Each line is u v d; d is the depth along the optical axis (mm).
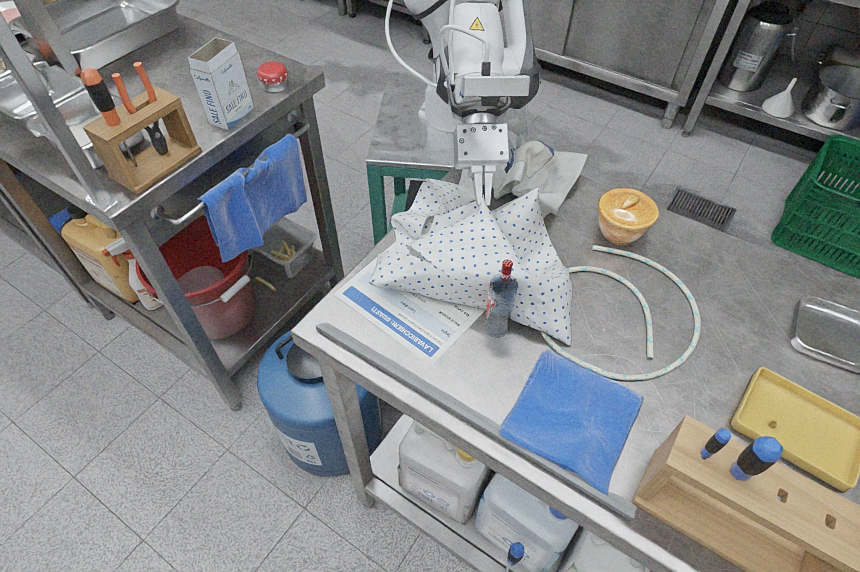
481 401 791
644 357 837
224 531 1504
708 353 842
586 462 721
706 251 971
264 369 1398
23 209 1515
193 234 1622
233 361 1602
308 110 1369
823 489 597
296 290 1764
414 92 1618
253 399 1747
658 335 862
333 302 899
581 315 885
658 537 679
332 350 842
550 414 772
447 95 955
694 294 912
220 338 1644
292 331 864
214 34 1429
